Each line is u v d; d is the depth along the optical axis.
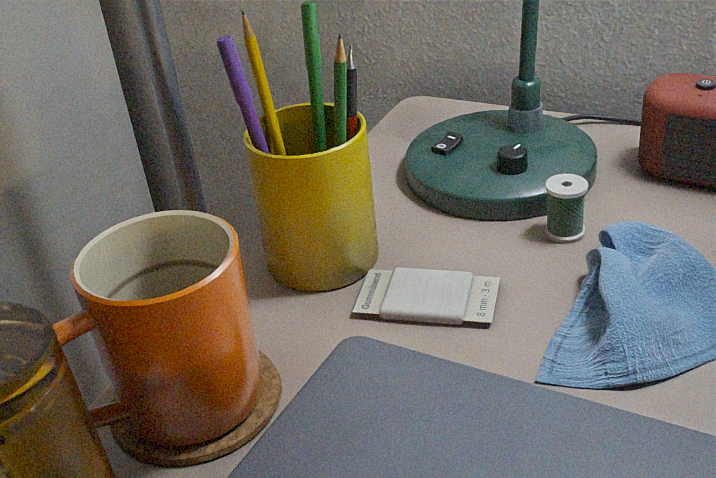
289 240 0.538
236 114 0.958
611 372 0.465
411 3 0.789
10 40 0.840
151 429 0.441
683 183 0.628
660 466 0.386
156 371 0.415
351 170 0.521
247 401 0.454
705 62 0.698
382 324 0.525
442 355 0.497
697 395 0.453
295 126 0.571
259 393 0.467
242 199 1.026
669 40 0.701
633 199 0.616
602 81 0.746
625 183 0.635
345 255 0.547
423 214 0.625
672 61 0.709
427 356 0.461
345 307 0.542
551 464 0.392
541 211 0.606
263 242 0.566
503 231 0.597
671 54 0.707
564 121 0.680
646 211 0.602
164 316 0.398
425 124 0.745
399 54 0.823
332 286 0.555
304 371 0.496
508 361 0.488
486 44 0.776
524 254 0.572
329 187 0.517
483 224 0.607
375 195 0.653
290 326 0.531
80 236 0.971
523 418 0.417
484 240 0.590
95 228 0.990
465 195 0.607
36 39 0.867
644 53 0.716
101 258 0.446
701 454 0.389
